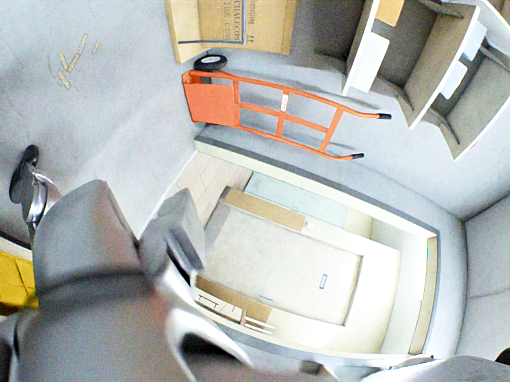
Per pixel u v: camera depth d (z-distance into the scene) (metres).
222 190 2.270
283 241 2.064
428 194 1.027
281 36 0.652
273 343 0.627
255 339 0.636
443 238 0.881
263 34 0.662
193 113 1.027
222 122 1.050
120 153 0.661
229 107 0.936
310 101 0.966
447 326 0.515
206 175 1.666
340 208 3.265
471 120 0.351
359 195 1.037
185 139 1.130
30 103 0.182
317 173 1.118
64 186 0.416
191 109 1.000
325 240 2.015
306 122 0.885
